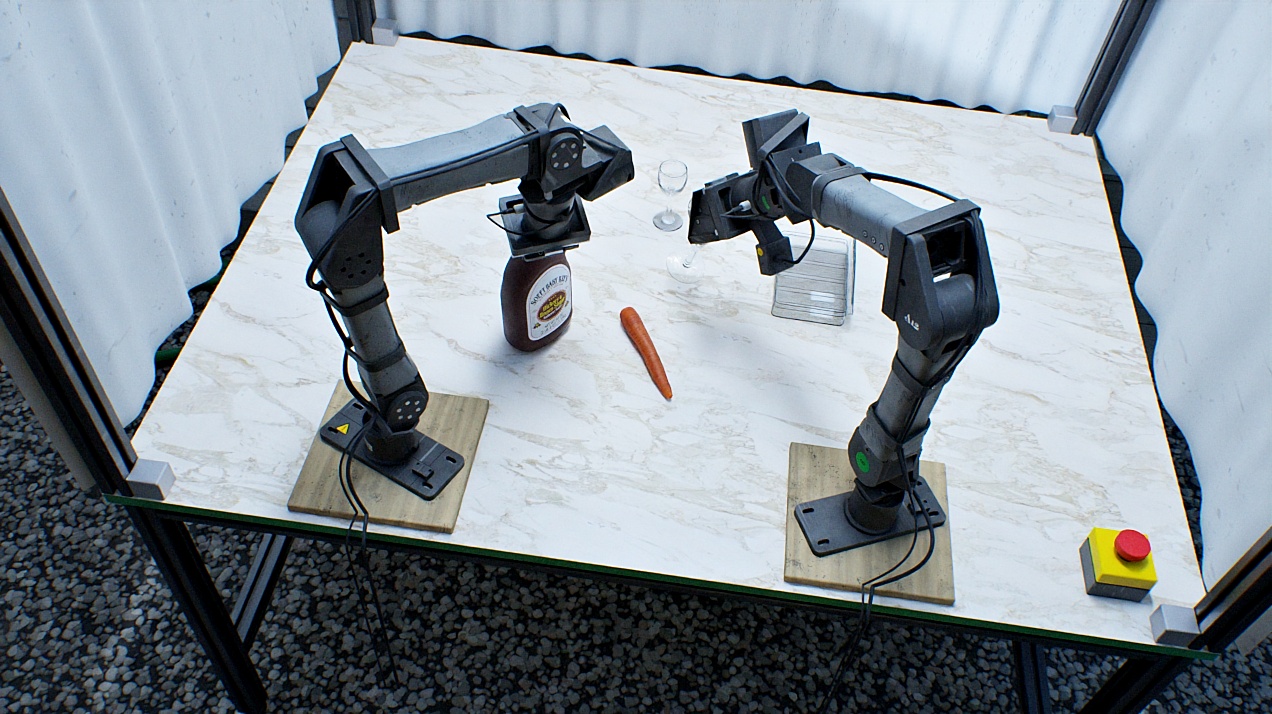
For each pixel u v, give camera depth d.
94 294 1.282
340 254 1.060
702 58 2.019
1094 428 1.516
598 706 1.944
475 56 2.011
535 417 1.462
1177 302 1.594
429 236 1.682
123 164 1.321
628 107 1.939
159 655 1.952
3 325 1.128
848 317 1.627
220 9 1.513
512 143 1.115
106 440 1.255
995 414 1.520
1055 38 1.901
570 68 2.006
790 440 1.465
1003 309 1.661
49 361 1.141
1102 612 1.323
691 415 1.482
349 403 1.425
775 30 1.949
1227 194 1.479
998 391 1.549
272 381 1.472
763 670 2.011
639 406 1.487
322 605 2.038
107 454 1.267
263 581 1.821
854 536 1.341
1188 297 1.543
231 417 1.428
